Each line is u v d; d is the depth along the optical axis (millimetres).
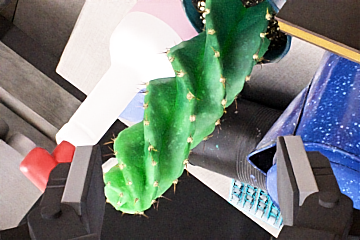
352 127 653
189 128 615
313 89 713
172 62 641
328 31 489
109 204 1827
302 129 682
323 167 221
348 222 187
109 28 1042
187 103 621
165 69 824
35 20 3194
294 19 496
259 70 924
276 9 650
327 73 708
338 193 197
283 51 698
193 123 617
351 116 659
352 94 671
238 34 677
